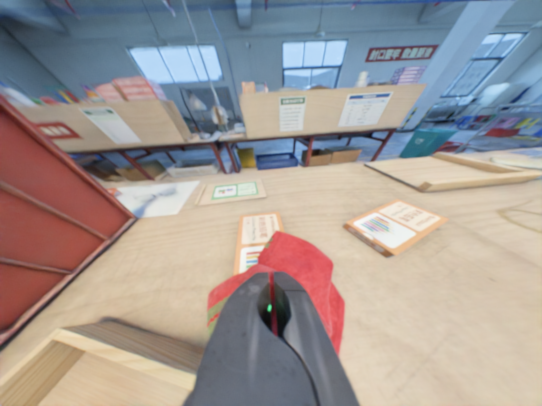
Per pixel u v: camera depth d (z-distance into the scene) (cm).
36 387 12.4
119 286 21.6
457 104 499.4
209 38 337.1
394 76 113.1
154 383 13.3
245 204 39.1
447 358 13.8
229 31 331.7
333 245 25.9
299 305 8.4
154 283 21.7
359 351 14.5
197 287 20.9
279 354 5.7
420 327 15.8
